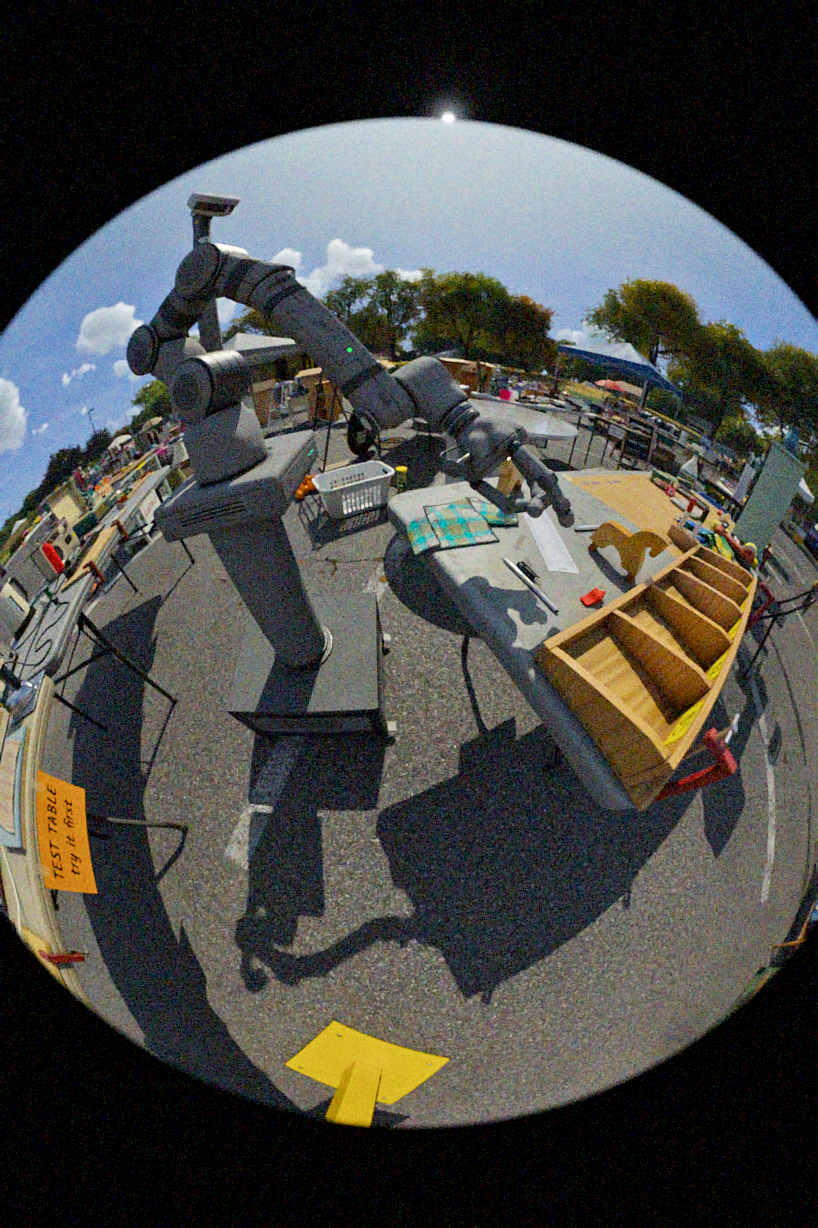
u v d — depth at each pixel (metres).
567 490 0.705
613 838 0.687
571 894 0.581
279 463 0.404
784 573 1.993
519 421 1.286
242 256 0.109
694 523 0.641
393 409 0.315
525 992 0.334
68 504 0.757
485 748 0.969
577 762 0.287
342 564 1.630
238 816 0.770
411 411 0.334
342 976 0.413
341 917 0.575
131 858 0.519
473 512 0.564
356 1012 0.300
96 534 0.686
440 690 1.126
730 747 0.781
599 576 0.462
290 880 0.645
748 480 0.862
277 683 0.812
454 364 3.597
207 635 1.304
